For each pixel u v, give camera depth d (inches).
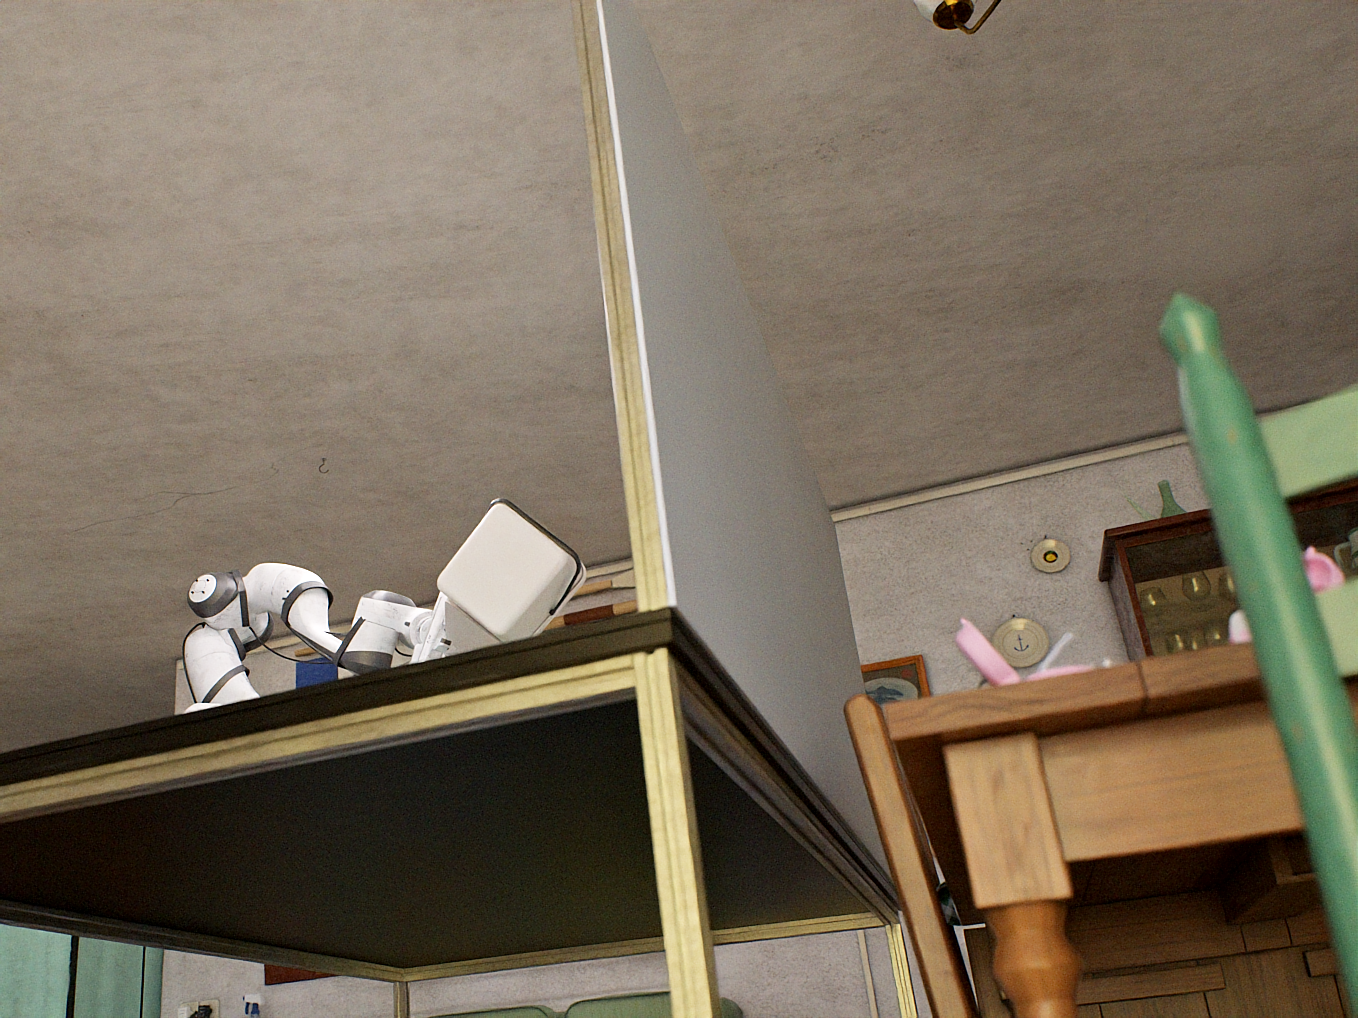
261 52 91.17
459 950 112.57
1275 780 34.06
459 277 116.86
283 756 47.53
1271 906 62.62
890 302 125.25
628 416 45.83
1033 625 152.70
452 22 89.88
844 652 102.08
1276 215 115.18
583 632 43.53
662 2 89.38
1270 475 24.12
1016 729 36.00
